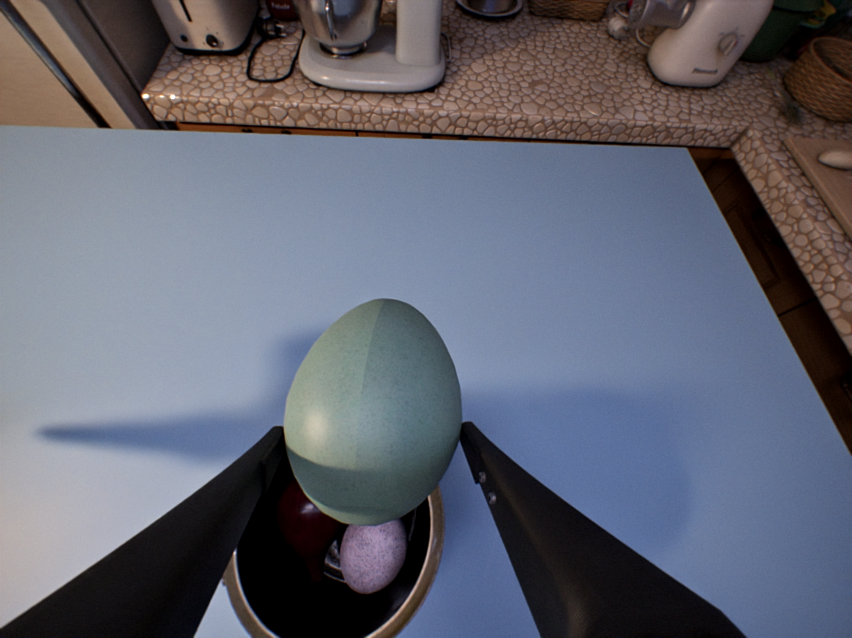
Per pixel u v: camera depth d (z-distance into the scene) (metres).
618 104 0.882
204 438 0.457
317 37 0.759
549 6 1.025
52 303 0.523
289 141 0.712
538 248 0.637
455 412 0.112
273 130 0.896
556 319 0.575
